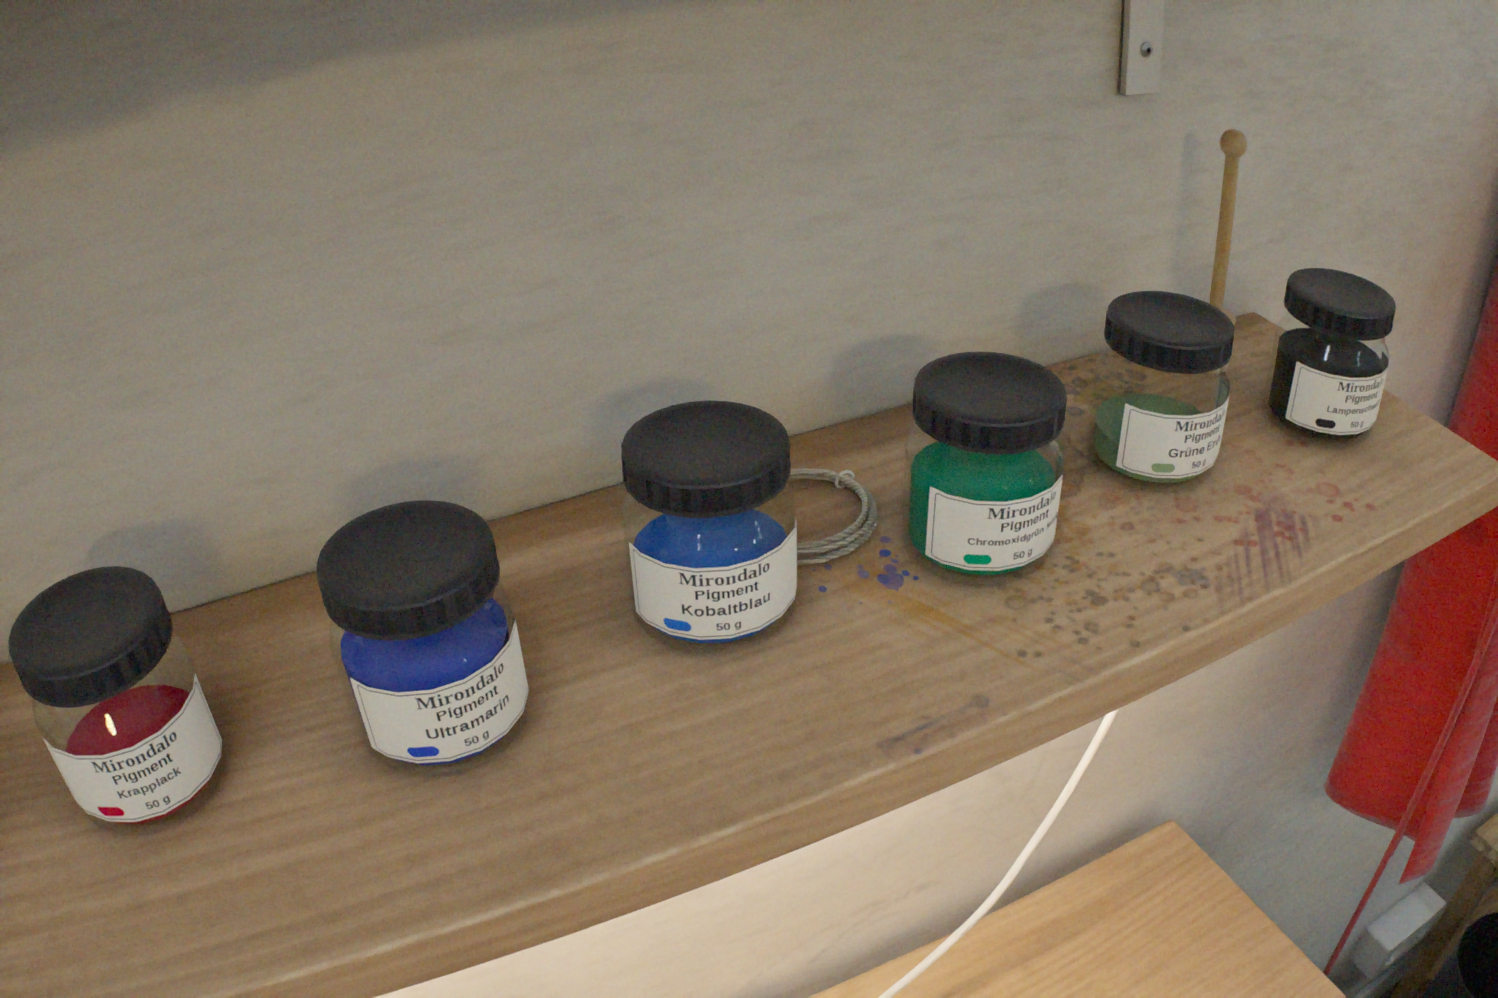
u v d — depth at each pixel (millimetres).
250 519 385
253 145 325
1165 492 426
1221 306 491
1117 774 723
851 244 438
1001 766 654
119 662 273
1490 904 1484
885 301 458
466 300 383
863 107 411
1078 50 438
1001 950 681
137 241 322
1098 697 351
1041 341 506
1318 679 805
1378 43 513
